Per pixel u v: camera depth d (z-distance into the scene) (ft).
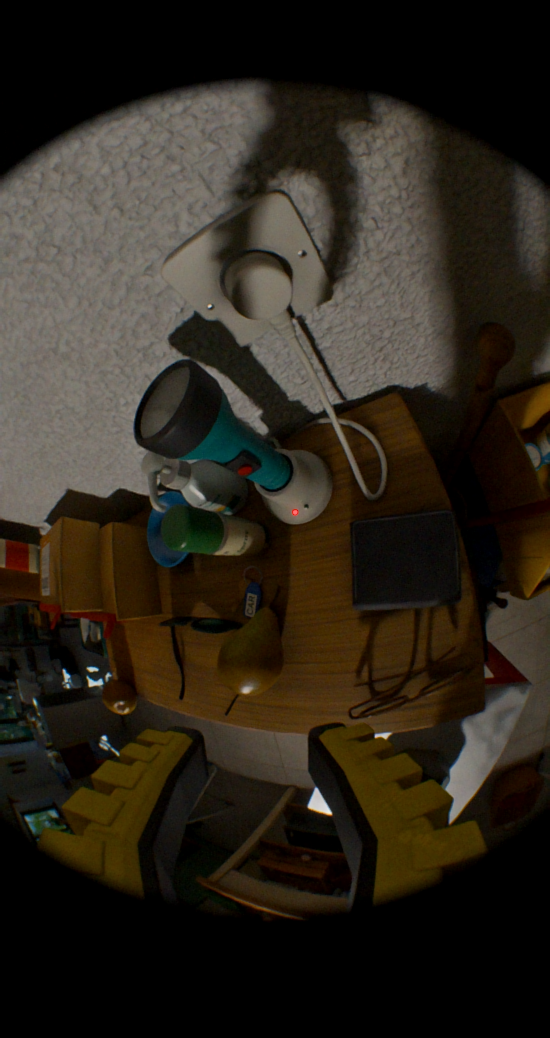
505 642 2.000
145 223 0.241
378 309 0.543
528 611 1.924
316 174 0.189
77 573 1.000
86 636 2.672
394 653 0.675
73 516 1.431
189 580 1.172
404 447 0.811
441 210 0.211
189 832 2.877
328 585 0.848
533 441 1.201
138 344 0.528
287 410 0.959
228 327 0.467
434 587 0.623
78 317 0.379
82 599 0.973
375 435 0.874
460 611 0.601
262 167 0.173
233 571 1.056
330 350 0.693
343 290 0.488
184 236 0.298
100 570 1.129
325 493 0.870
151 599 1.199
